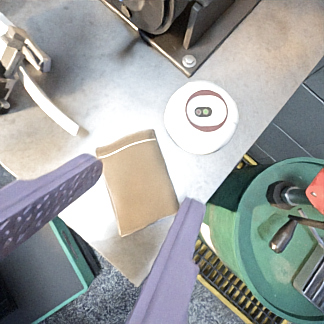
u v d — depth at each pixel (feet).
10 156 0.864
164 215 0.829
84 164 0.333
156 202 0.832
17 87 0.901
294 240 1.613
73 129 0.798
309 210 1.654
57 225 2.930
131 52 0.964
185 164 0.920
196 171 0.920
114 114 0.921
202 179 0.917
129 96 0.937
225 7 0.959
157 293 0.188
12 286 2.717
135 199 0.832
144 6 0.714
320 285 1.459
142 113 0.932
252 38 1.025
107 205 0.871
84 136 0.899
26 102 0.897
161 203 0.831
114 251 0.851
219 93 0.852
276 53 1.026
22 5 0.950
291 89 1.008
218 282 3.653
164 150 0.920
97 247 0.847
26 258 2.772
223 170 0.930
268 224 1.615
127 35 0.973
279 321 3.319
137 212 0.823
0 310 2.496
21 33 0.708
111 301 3.523
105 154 0.841
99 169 0.367
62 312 3.442
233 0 0.983
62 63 0.931
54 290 2.752
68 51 0.940
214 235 2.058
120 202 0.825
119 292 3.551
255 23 1.037
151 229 0.873
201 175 0.919
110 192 0.838
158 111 0.940
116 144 0.866
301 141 2.522
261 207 1.628
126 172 0.836
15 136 0.875
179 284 0.202
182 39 0.958
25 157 0.868
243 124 0.965
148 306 0.180
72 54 0.940
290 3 1.069
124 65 0.954
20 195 0.246
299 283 1.467
